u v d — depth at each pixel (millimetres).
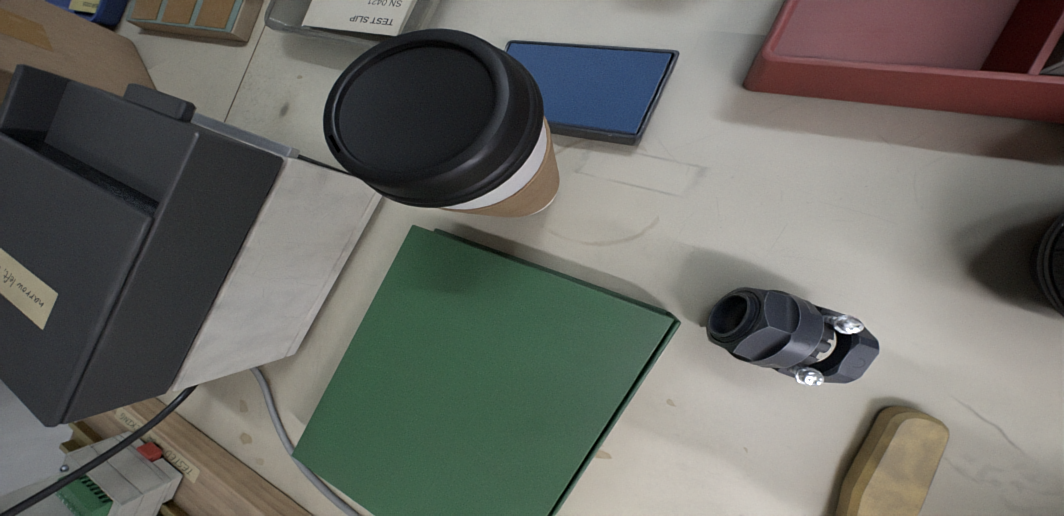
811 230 146
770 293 122
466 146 81
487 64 79
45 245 132
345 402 184
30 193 137
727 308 143
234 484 222
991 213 129
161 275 128
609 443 166
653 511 159
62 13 324
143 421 248
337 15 224
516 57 178
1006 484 124
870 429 136
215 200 129
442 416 166
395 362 176
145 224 115
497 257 161
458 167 79
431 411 168
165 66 356
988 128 130
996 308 127
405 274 177
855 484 131
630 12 174
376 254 214
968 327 129
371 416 179
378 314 180
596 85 164
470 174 82
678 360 159
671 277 162
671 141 165
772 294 122
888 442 128
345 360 186
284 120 244
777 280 149
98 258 120
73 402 128
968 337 129
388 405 176
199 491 226
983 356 128
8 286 138
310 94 238
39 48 282
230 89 323
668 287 162
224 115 324
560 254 178
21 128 162
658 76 156
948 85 118
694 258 159
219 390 251
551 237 180
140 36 373
